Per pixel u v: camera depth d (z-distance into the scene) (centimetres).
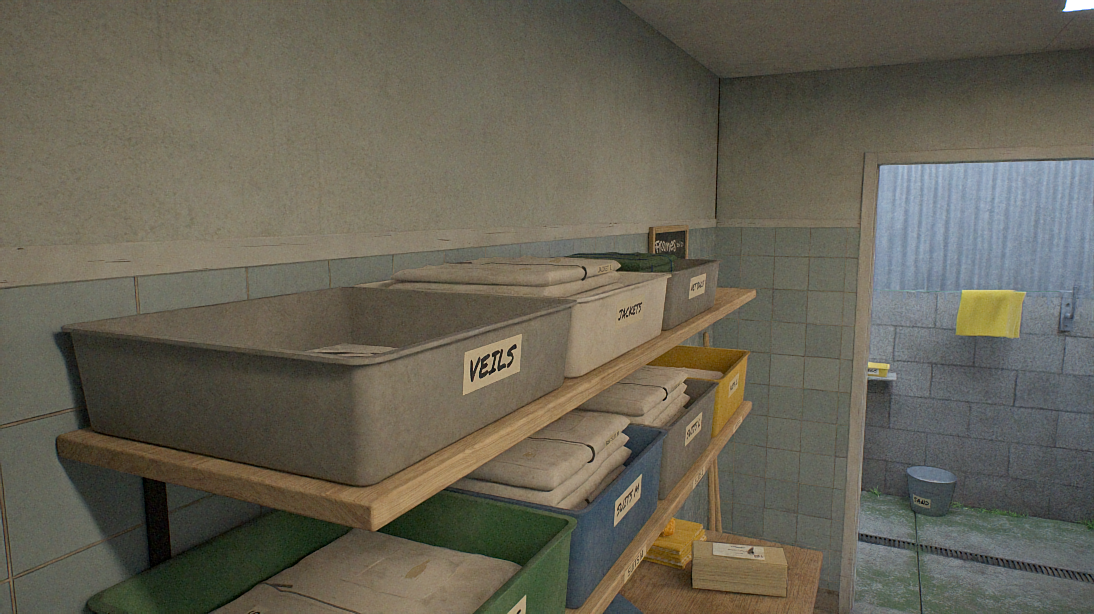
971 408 442.0
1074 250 410.3
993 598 342.9
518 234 157.1
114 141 75.8
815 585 186.4
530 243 163.2
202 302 86.1
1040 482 430.9
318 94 101.9
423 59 123.7
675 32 239.9
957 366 442.5
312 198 102.0
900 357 455.9
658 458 128.8
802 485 330.0
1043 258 417.5
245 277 91.6
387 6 114.3
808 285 318.0
